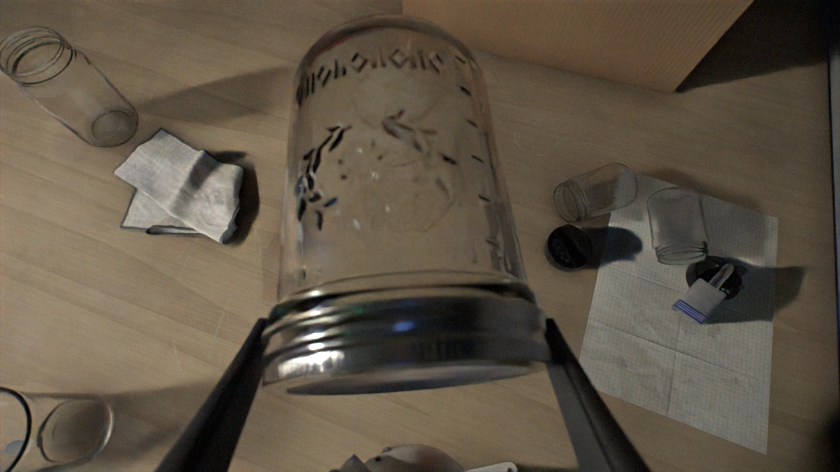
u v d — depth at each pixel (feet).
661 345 1.536
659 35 1.724
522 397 1.458
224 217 1.638
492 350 0.305
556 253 1.662
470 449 1.393
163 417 1.407
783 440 1.427
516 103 1.934
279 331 0.348
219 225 1.633
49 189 1.712
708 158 1.847
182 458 0.293
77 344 1.488
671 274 1.640
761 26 2.158
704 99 1.970
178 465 0.288
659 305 1.592
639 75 1.928
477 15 1.867
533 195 1.757
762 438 1.427
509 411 1.440
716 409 1.458
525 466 1.379
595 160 1.829
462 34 1.983
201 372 1.463
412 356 0.288
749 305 1.601
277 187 1.741
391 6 2.146
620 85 1.989
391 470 0.596
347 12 2.122
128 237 1.643
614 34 1.774
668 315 1.578
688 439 1.421
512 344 0.318
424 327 0.299
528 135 1.869
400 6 2.147
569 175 1.797
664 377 1.494
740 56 2.077
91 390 1.432
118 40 2.016
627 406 1.456
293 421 1.412
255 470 1.355
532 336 0.345
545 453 1.394
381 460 0.630
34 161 1.758
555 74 2.004
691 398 1.470
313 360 0.305
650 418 1.443
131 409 1.413
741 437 1.427
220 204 1.648
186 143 1.800
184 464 0.289
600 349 1.525
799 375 1.509
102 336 1.500
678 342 1.542
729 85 2.006
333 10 2.125
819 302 1.613
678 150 1.859
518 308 0.339
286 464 1.364
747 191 1.789
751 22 2.167
